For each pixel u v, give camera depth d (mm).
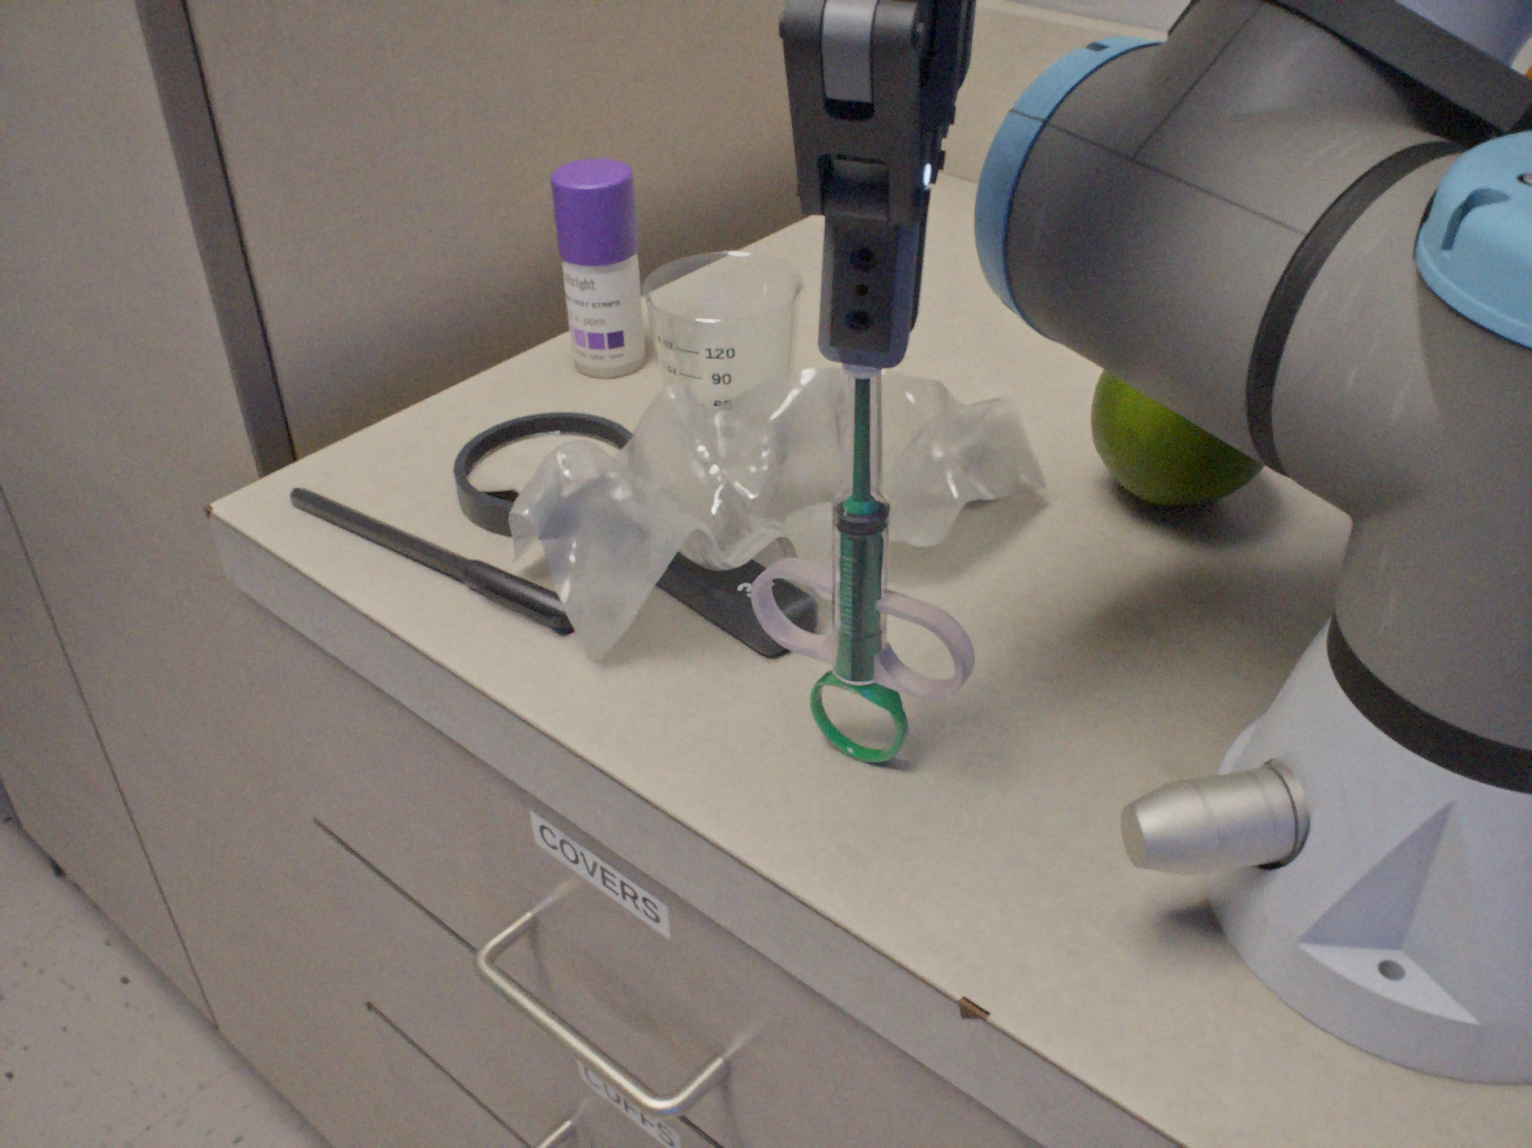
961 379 654
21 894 1606
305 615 564
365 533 558
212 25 563
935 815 435
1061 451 602
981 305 714
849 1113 461
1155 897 407
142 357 695
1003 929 400
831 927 407
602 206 613
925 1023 397
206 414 673
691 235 821
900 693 481
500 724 490
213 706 874
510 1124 704
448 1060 723
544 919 554
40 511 937
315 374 664
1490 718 318
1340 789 353
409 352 700
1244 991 380
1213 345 349
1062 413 627
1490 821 329
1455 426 296
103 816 1236
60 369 784
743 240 856
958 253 765
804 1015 450
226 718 867
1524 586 298
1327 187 330
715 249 841
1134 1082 359
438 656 503
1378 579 331
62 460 855
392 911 672
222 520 577
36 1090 1398
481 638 510
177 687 907
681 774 452
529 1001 527
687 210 810
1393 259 312
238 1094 1393
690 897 456
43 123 649
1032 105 399
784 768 454
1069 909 405
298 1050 1147
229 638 796
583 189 608
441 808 572
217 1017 1304
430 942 656
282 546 560
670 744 464
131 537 832
